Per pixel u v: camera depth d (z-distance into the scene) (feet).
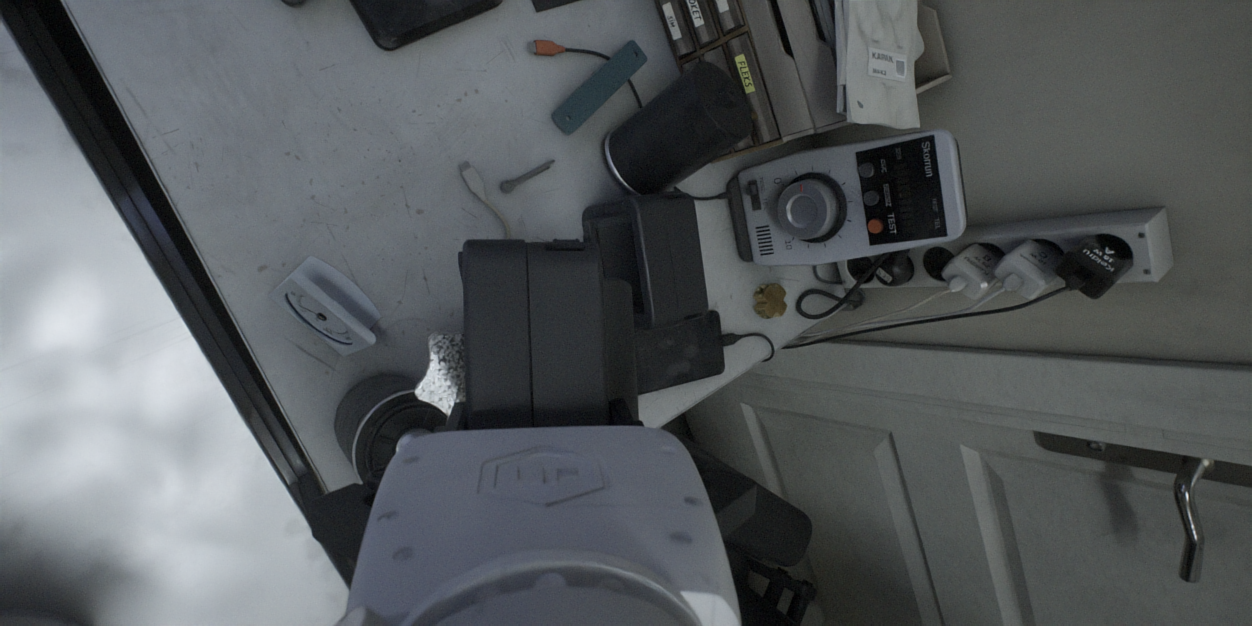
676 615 0.446
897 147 1.862
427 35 1.709
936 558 3.256
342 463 1.633
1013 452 2.622
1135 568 2.416
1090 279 1.651
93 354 1.392
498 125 1.837
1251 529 2.047
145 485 1.446
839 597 4.152
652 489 0.603
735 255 2.320
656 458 0.675
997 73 1.889
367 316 1.654
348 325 1.446
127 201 2.923
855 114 1.606
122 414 1.421
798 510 2.864
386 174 1.676
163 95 1.416
